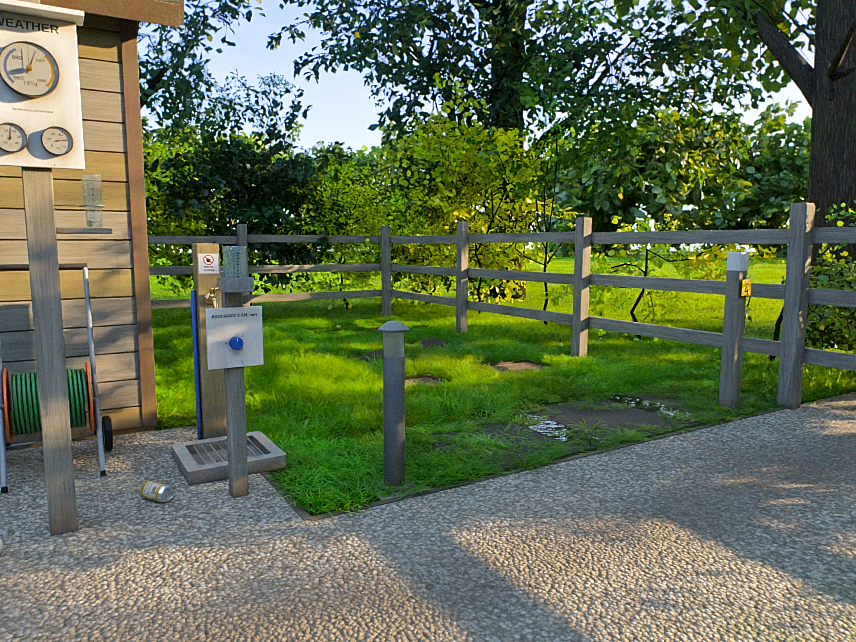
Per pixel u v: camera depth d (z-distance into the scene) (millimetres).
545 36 8958
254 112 7441
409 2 9750
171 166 7037
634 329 4689
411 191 8689
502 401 3655
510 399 3595
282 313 8201
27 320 2875
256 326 2321
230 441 2332
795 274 3566
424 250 8032
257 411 3433
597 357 5092
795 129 49845
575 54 9025
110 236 3013
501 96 9613
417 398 3873
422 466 2650
